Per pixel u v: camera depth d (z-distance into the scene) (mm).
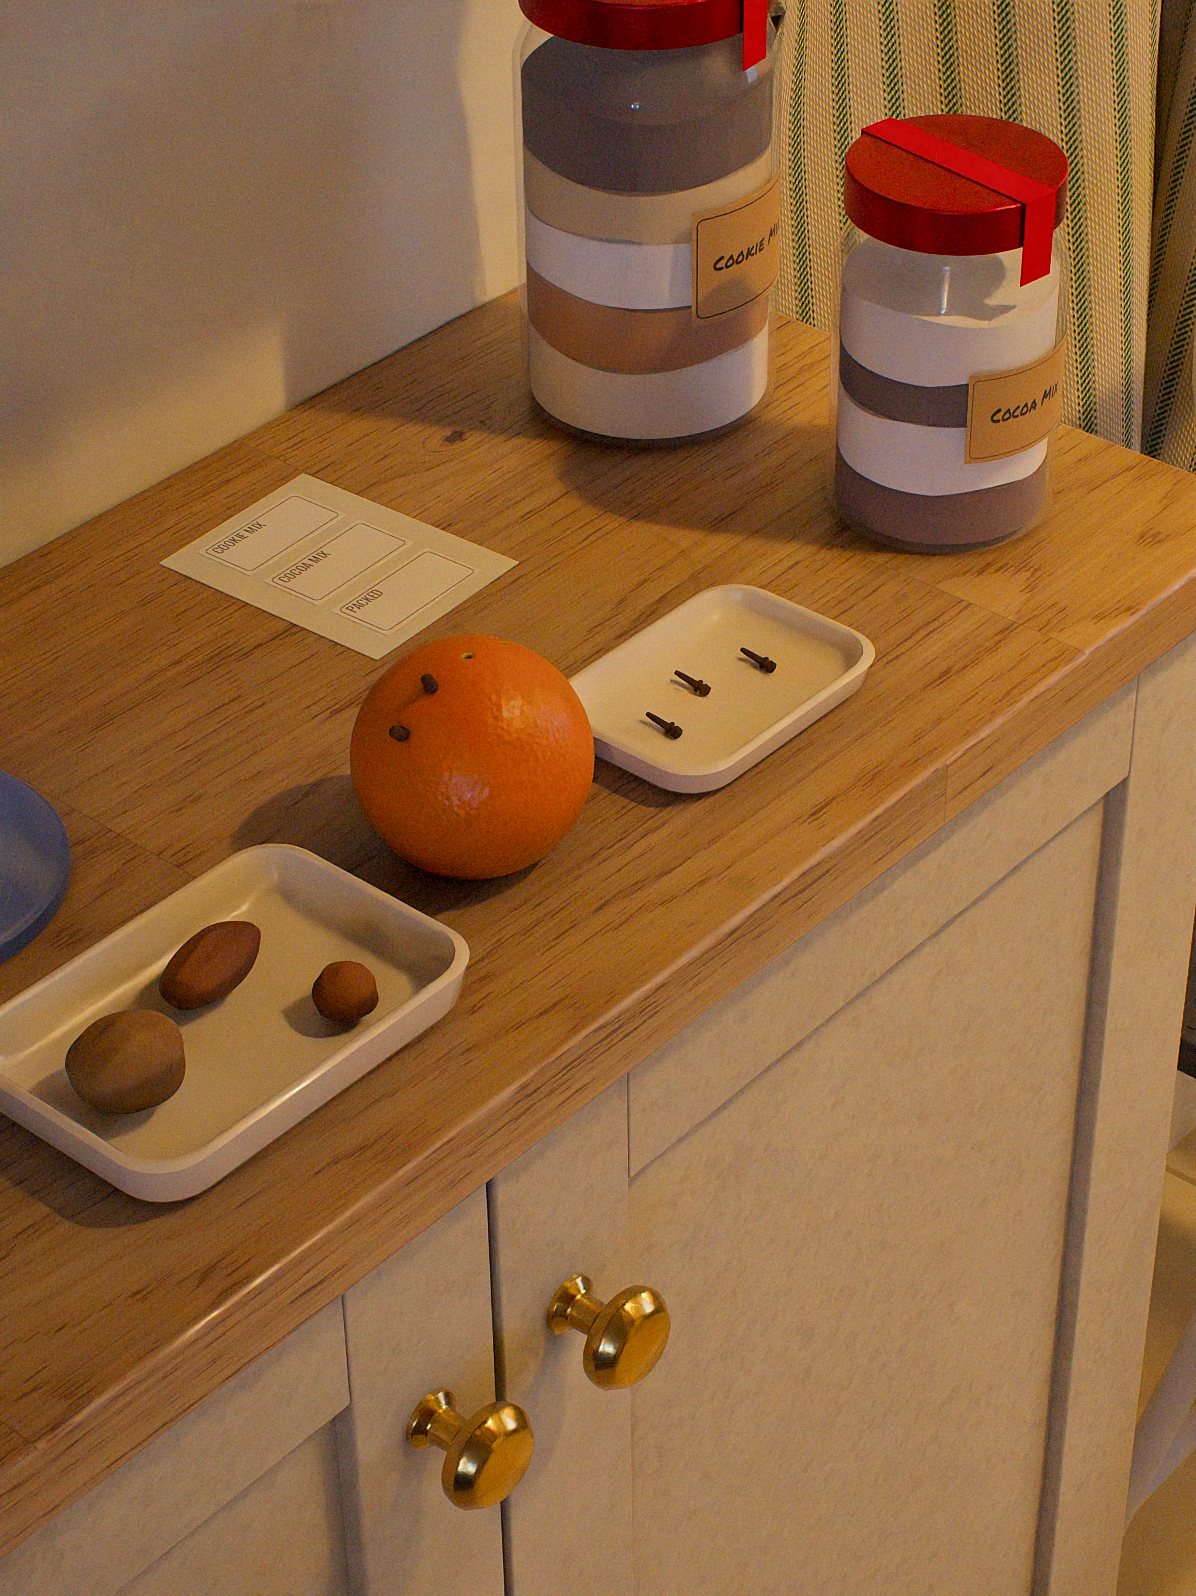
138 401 1199
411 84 1246
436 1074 956
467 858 1001
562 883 1025
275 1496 979
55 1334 876
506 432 1243
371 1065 948
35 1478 846
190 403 1221
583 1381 1079
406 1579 1040
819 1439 1253
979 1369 1344
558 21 1145
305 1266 903
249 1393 934
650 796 1060
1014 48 1441
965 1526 1396
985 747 1090
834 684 1084
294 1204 914
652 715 1083
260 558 1174
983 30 1436
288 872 1011
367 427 1247
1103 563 1165
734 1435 1196
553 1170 1013
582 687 1091
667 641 1117
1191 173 1540
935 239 1099
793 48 1396
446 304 1311
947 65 1443
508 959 996
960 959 1189
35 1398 857
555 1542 1106
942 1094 1220
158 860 1038
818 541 1179
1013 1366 1370
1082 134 1466
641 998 985
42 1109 916
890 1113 1193
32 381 1155
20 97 1102
